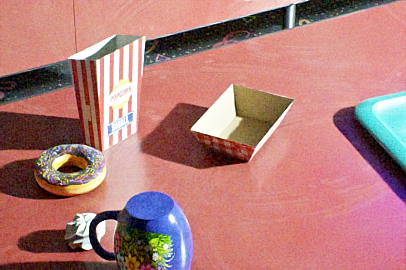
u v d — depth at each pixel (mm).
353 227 1500
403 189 1575
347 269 1424
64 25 2178
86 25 2203
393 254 1450
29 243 1467
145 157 1642
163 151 1656
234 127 1713
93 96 1600
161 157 1642
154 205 1334
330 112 1753
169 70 1865
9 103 1772
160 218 1313
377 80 1840
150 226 1310
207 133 1667
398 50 1931
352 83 1831
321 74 1856
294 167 1622
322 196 1560
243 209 1534
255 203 1546
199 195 1561
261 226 1501
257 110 1732
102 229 1451
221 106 1709
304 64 1885
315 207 1538
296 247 1463
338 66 1880
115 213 1360
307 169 1617
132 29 2264
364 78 1846
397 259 1441
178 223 1327
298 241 1473
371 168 1620
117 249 1341
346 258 1443
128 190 1571
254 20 3660
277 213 1526
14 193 1563
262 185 1583
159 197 1348
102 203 1544
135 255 1321
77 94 1626
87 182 1546
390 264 1433
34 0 2116
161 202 1339
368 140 1684
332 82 1834
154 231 1310
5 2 2086
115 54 1579
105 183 1585
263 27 3617
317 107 1766
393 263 1435
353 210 1533
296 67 1876
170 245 1319
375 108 1734
